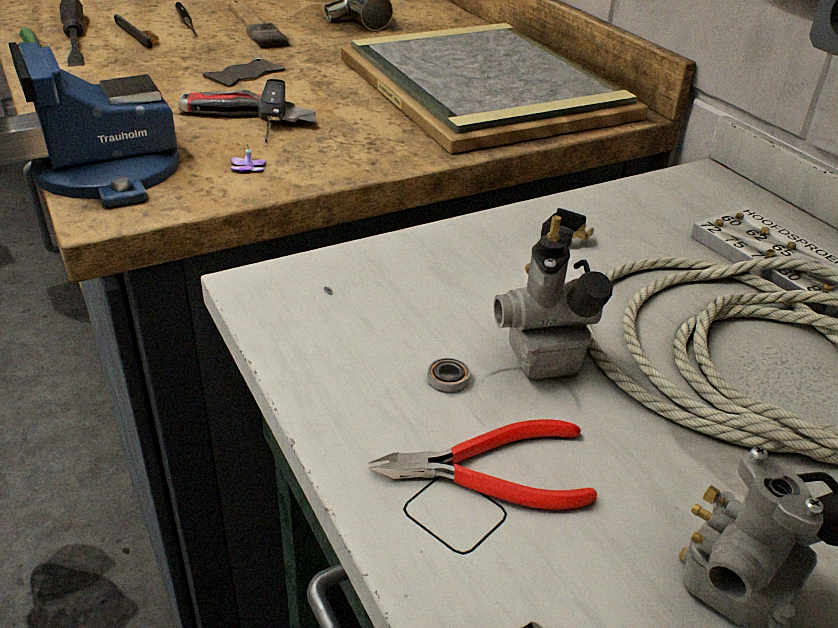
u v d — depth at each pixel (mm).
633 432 559
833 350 643
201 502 946
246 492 975
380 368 605
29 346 2017
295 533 858
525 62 1027
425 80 963
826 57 782
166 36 1141
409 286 694
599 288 537
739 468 414
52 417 1819
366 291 686
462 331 645
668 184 868
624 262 738
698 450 548
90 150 761
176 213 741
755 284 706
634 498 511
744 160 879
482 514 497
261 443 943
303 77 1031
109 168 765
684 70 920
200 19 1210
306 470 522
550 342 576
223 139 873
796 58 811
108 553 1532
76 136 748
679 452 546
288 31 1179
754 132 864
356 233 842
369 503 501
